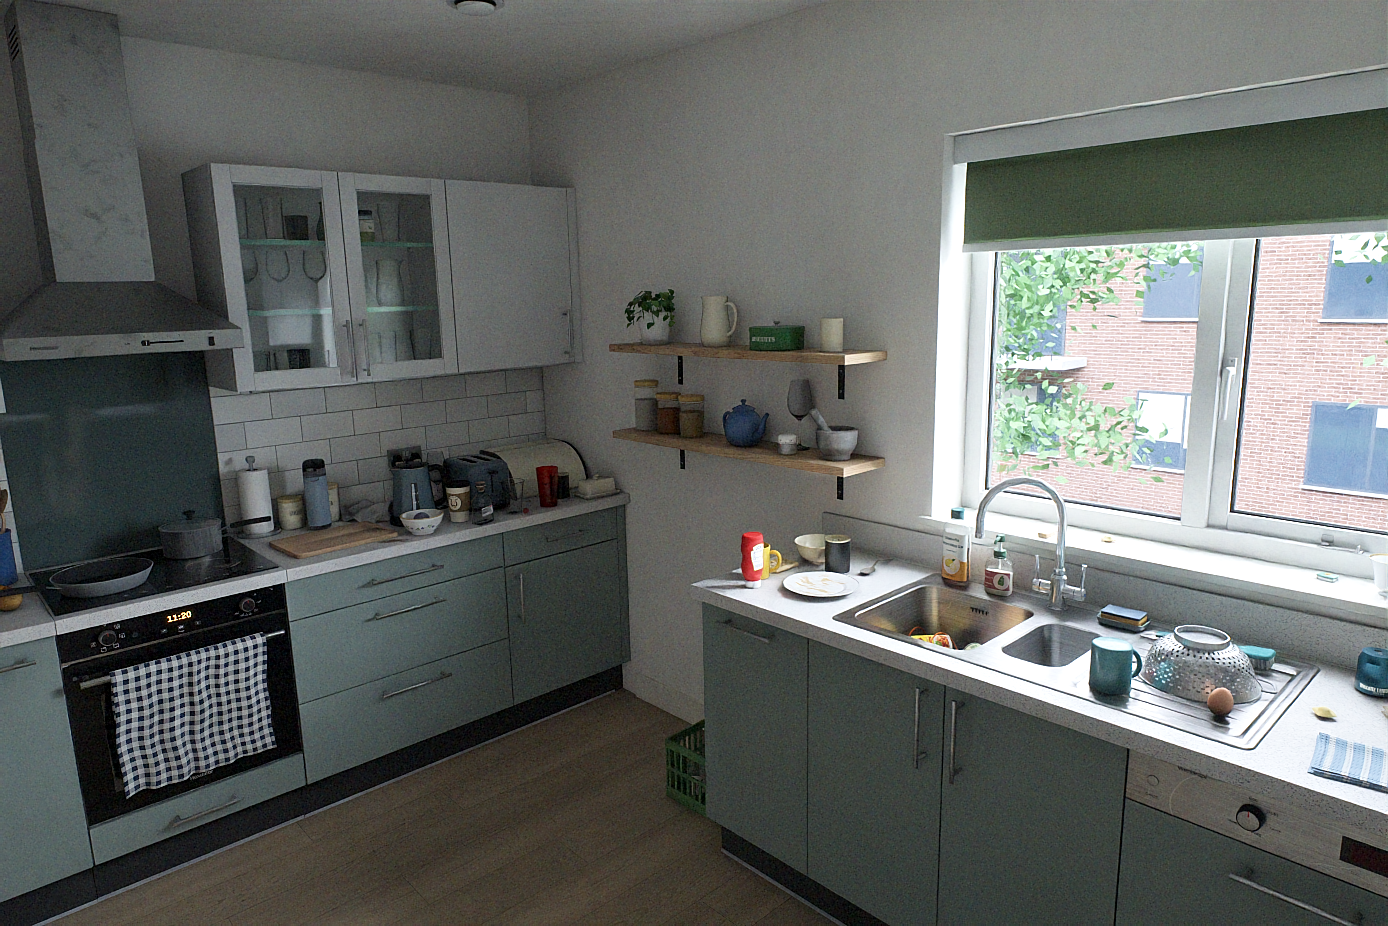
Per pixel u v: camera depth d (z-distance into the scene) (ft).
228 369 9.536
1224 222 6.679
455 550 10.533
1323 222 6.234
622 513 12.249
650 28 9.430
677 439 10.340
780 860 8.501
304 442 11.007
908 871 7.090
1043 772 6.087
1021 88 7.403
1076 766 5.903
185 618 8.611
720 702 8.483
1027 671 6.294
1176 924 5.565
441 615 10.513
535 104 12.435
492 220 11.230
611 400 12.151
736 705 8.319
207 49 9.790
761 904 8.334
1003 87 7.514
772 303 9.760
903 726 6.914
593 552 11.975
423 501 10.710
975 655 6.585
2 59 8.614
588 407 12.567
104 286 8.666
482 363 11.386
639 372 11.621
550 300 11.971
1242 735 5.349
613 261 11.678
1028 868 6.283
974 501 8.913
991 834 6.468
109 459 9.617
